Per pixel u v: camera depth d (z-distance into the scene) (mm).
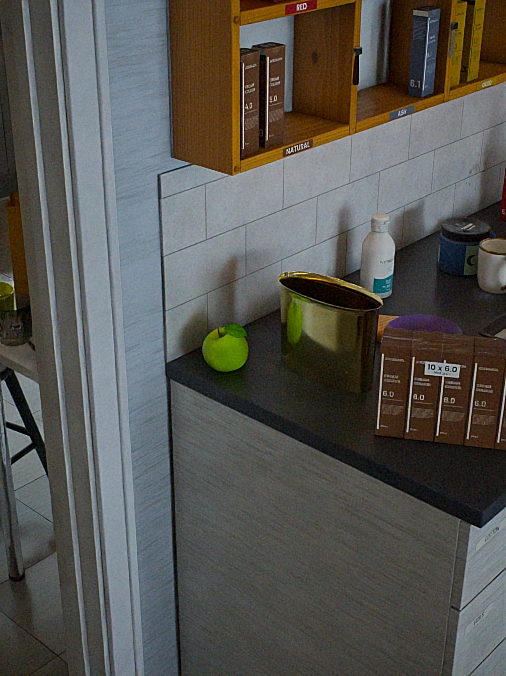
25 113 1507
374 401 1695
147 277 1711
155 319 1758
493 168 2463
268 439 1691
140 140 1604
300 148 1684
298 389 1728
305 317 1708
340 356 1697
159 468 1892
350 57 1716
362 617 1684
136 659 1995
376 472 1547
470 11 1974
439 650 1587
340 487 1613
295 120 1786
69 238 1560
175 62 1582
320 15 1728
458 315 1978
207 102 1564
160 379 1816
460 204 2399
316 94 1791
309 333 1715
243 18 1493
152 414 1830
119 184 1600
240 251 1857
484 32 2178
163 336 1787
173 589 2045
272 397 1704
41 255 1605
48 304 1639
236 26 1487
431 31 1883
